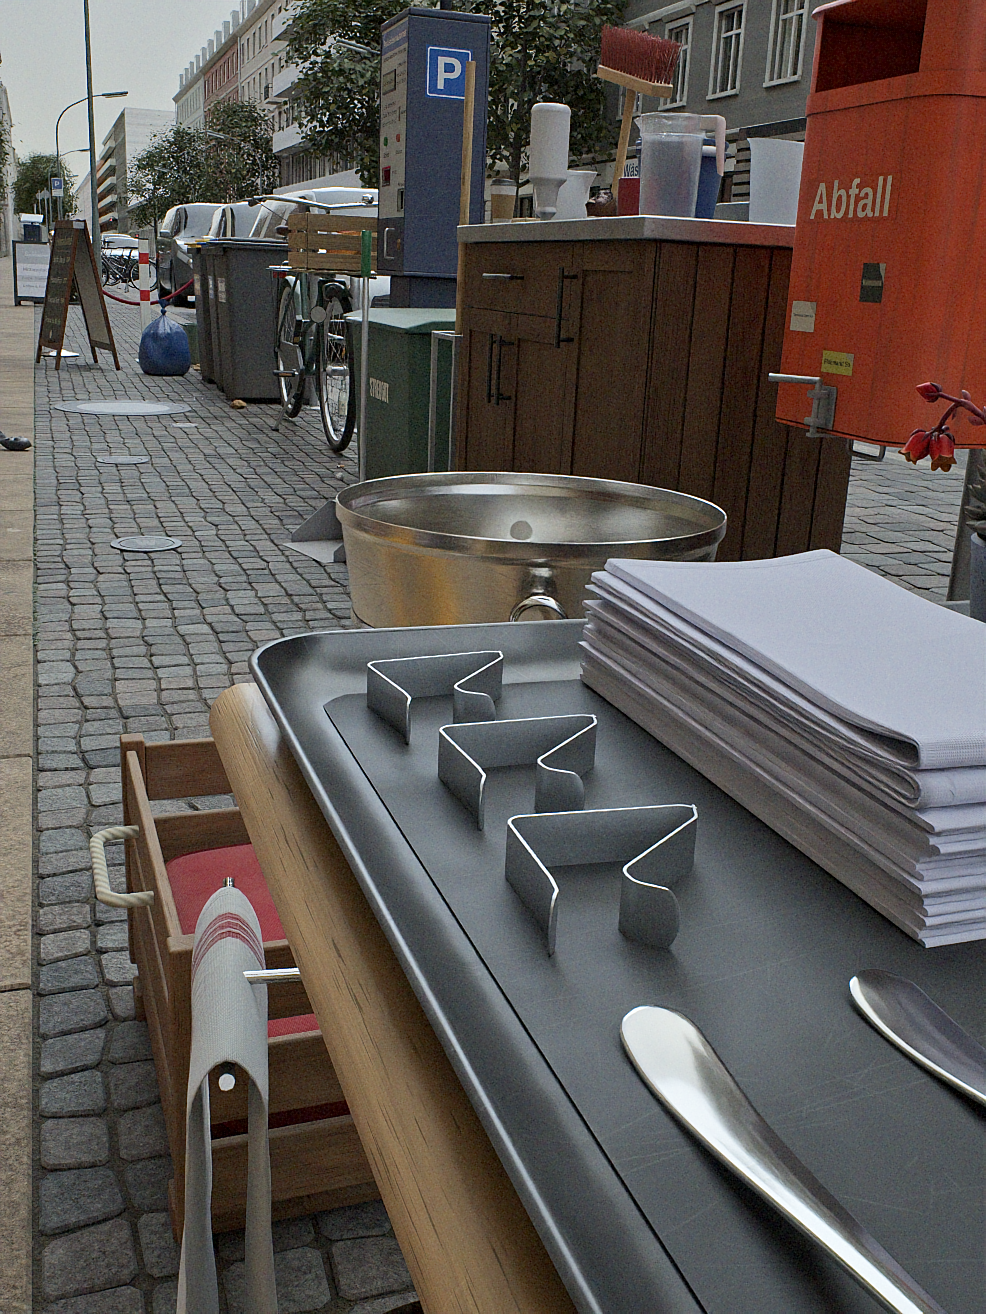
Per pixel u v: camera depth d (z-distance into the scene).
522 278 2.945
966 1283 0.193
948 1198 0.210
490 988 0.267
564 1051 0.245
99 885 1.101
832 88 2.215
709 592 0.429
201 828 1.402
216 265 7.308
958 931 0.295
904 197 1.942
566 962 0.277
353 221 5.078
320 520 3.760
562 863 0.322
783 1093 0.236
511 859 0.310
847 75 2.217
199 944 0.787
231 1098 0.994
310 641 0.454
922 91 1.887
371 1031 0.263
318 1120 1.038
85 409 6.646
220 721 0.449
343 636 0.459
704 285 2.400
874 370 2.034
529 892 0.298
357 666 0.458
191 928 1.209
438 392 3.851
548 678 0.473
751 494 2.564
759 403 2.510
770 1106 0.232
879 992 0.266
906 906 0.295
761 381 2.498
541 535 0.793
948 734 0.288
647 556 0.606
